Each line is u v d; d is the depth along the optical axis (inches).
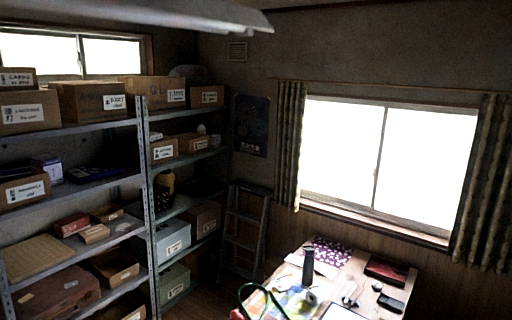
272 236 110.84
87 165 83.12
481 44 66.29
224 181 118.86
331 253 89.37
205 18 22.33
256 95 102.06
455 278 79.05
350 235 93.27
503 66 65.00
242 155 110.96
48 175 66.99
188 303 108.48
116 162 93.08
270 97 99.15
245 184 110.03
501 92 64.33
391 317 67.22
